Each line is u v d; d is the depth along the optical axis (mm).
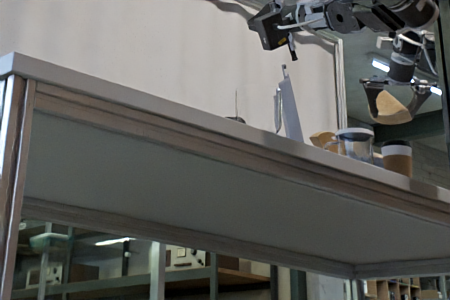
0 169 1144
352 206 1893
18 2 2170
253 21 1785
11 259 1115
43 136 1490
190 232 2235
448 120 1571
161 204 1970
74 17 2273
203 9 2638
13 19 2147
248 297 3939
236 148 1457
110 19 2355
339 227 2115
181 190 1832
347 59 6931
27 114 1196
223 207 1971
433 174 8986
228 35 2682
